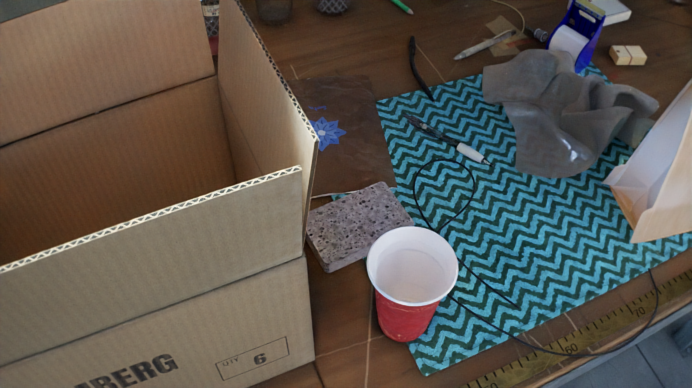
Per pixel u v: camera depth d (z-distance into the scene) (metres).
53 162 0.517
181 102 0.539
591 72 0.847
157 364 0.440
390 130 0.757
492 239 0.656
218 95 0.553
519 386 0.553
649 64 0.877
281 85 0.374
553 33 0.821
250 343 0.479
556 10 0.956
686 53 0.905
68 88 0.475
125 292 0.348
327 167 0.713
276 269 0.413
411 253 0.550
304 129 0.352
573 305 0.604
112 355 0.402
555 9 0.958
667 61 0.886
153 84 0.511
